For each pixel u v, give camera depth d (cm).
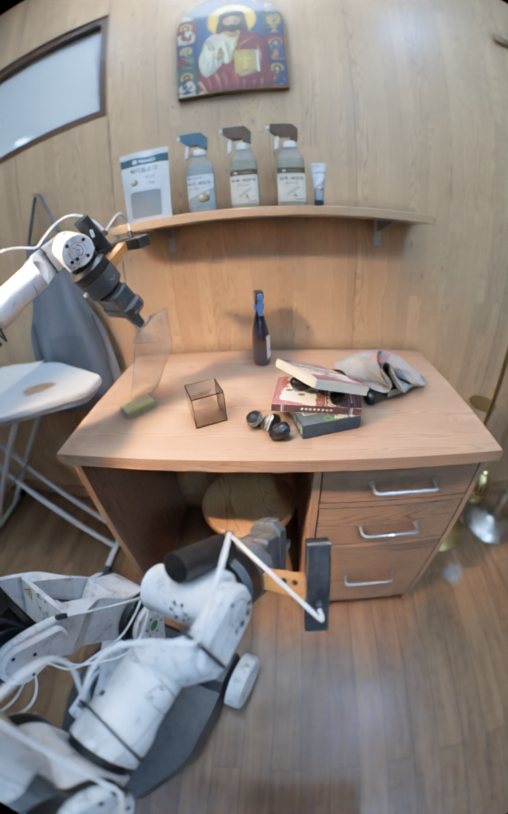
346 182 77.3
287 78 57.6
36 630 30.3
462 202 75.2
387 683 77.3
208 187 72.6
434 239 83.8
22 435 140.7
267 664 89.1
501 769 33.0
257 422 67.9
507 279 86.8
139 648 23.1
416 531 72.9
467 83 49.6
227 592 28.1
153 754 49.0
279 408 68.2
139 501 103.0
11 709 56.1
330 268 92.9
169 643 21.4
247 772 53.5
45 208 77.5
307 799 43.4
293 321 103.5
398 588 99.3
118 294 58.8
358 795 42.2
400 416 70.5
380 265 90.8
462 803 27.3
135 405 76.9
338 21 43.6
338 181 77.3
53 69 51.0
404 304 97.1
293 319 103.1
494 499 141.5
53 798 5.6
